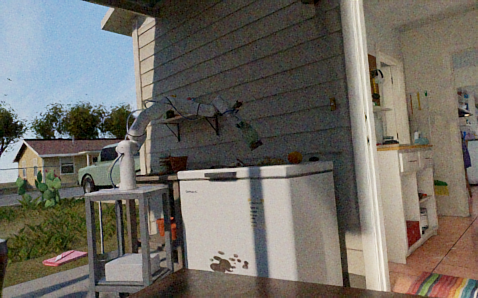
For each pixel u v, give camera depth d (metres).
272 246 1.633
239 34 2.587
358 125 1.910
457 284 2.041
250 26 2.507
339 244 2.030
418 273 2.280
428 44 4.161
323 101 2.084
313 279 1.659
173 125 3.238
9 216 7.374
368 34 3.538
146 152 3.595
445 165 4.063
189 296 1.101
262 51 2.423
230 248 1.843
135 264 1.928
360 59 1.930
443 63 4.037
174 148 3.225
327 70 2.063
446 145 4.050
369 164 1.892
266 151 2.418
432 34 4.127
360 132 1.902
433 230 3.064
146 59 3.570
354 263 1.969
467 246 2.790
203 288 1.161
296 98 2.229
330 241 1.818
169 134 3.279
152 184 2.537
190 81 3.025
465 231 3.271
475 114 7.905
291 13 2.242
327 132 2.077
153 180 2.526
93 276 1.934
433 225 3.228
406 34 4.336
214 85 2.801
